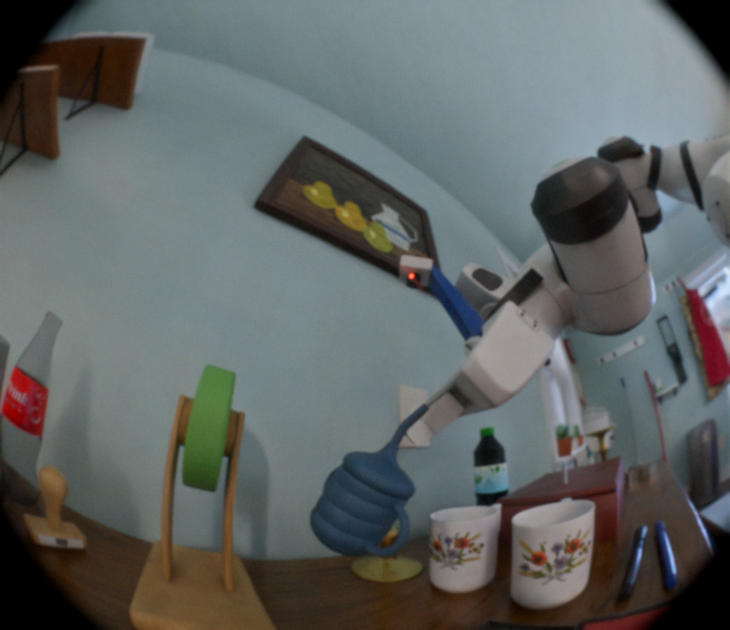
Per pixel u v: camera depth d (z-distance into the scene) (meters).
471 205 1.515
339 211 0.624
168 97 0.439
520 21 0.497
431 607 0.105
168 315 0.286
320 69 0.843
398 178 1.042
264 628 0.053
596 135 0.894
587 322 0.193
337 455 0.344
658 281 1.263
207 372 0.157
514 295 0.213
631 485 0.218
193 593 0.062
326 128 0.897
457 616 0.085
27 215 0.120
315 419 0.355
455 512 0.217
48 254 0.160
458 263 0.961
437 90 0.924
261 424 0.304
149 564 0.068
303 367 0.386
